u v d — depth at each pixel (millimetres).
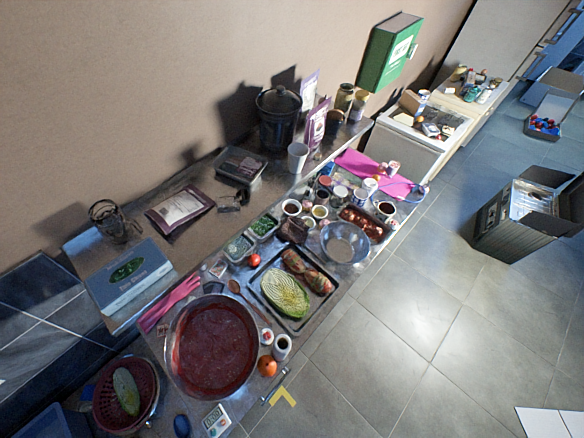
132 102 768
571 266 2303
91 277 778
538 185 2863
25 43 542
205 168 1121
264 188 1045
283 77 1183
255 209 984
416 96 2237
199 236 919
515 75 2528
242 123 1167
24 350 1019
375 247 1510
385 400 1772
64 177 755
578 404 1734
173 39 747
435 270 2312
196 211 958
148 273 780
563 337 1973
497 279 2250
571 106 3315
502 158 3126
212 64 884
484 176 2961
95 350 1370
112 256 880
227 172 1049
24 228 758
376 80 1642
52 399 1352
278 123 1048
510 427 1674
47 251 853
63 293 991
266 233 1470
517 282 2230
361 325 2057
